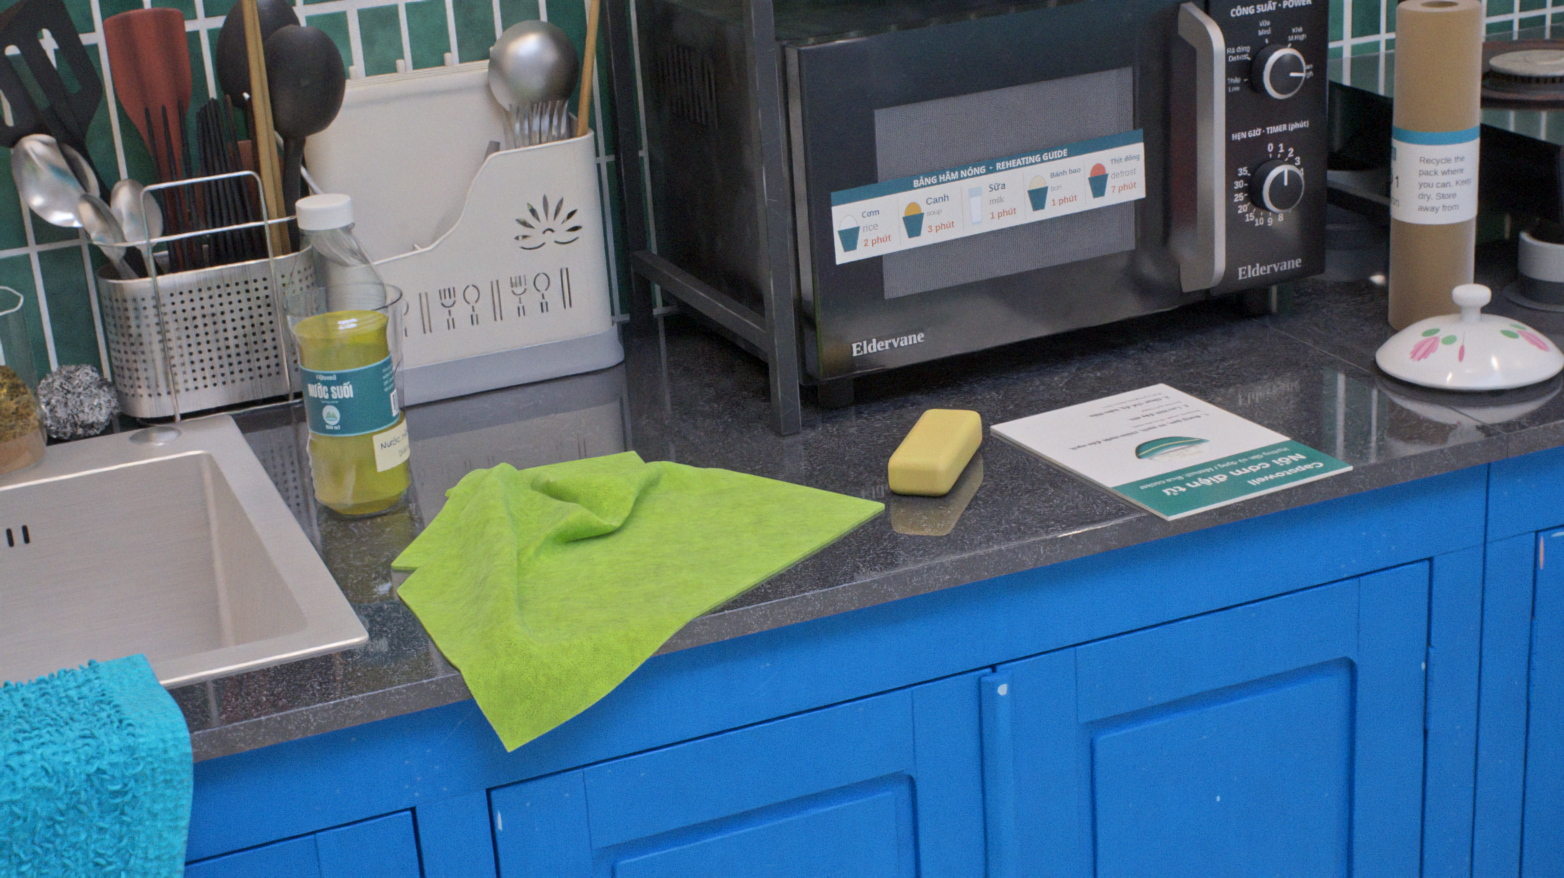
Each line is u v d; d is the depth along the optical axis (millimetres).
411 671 1379
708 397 1798
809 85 1626
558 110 1869
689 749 1470
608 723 1442
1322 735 1664
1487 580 1675
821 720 1500
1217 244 1756
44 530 1726
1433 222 1786
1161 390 1735
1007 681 1533
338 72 1736
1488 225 2090
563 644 1394
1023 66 1693
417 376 1821
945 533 1519
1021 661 1545
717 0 1808
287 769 1371
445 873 1431
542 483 1605
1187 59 1750
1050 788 1586
